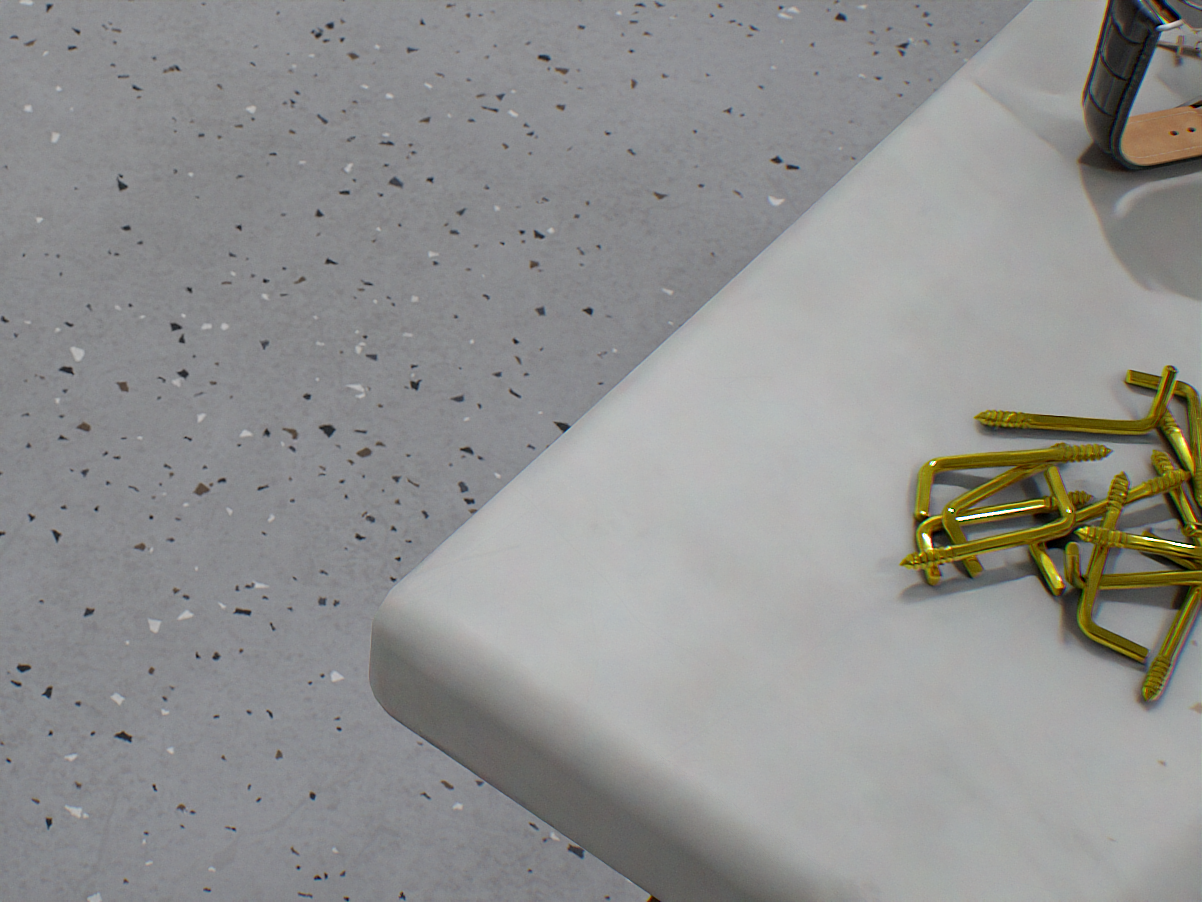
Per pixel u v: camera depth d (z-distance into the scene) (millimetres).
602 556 729
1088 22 872
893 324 783
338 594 1661
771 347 778
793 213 1874
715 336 781
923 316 785
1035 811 671
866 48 1988
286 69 1977
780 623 713
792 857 665
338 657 1629
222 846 1542
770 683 700
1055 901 653
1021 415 753
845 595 718
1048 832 667
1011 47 864
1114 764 680
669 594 720
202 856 1537
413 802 1560
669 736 689
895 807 673
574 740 693
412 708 730
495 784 724
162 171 1908
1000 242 805
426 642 715
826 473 747
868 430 757
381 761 1579
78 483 1721
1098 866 660
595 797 693
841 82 1963
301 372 1781
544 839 1541
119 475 1725
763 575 723
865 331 782
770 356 776
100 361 1790
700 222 1869
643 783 683
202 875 1529
